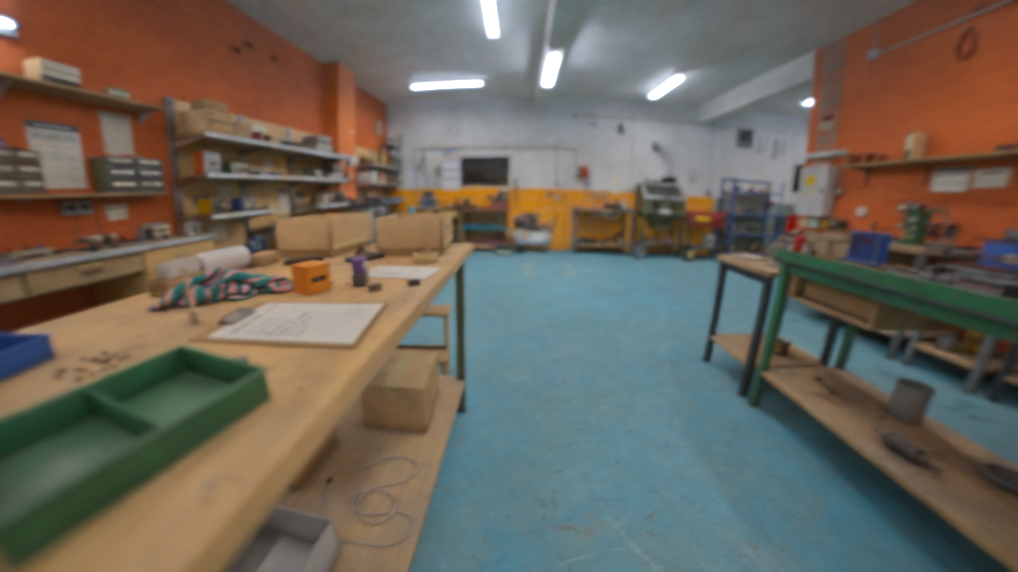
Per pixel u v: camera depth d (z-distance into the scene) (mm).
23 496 192
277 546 770
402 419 1297
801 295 1430
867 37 2521
